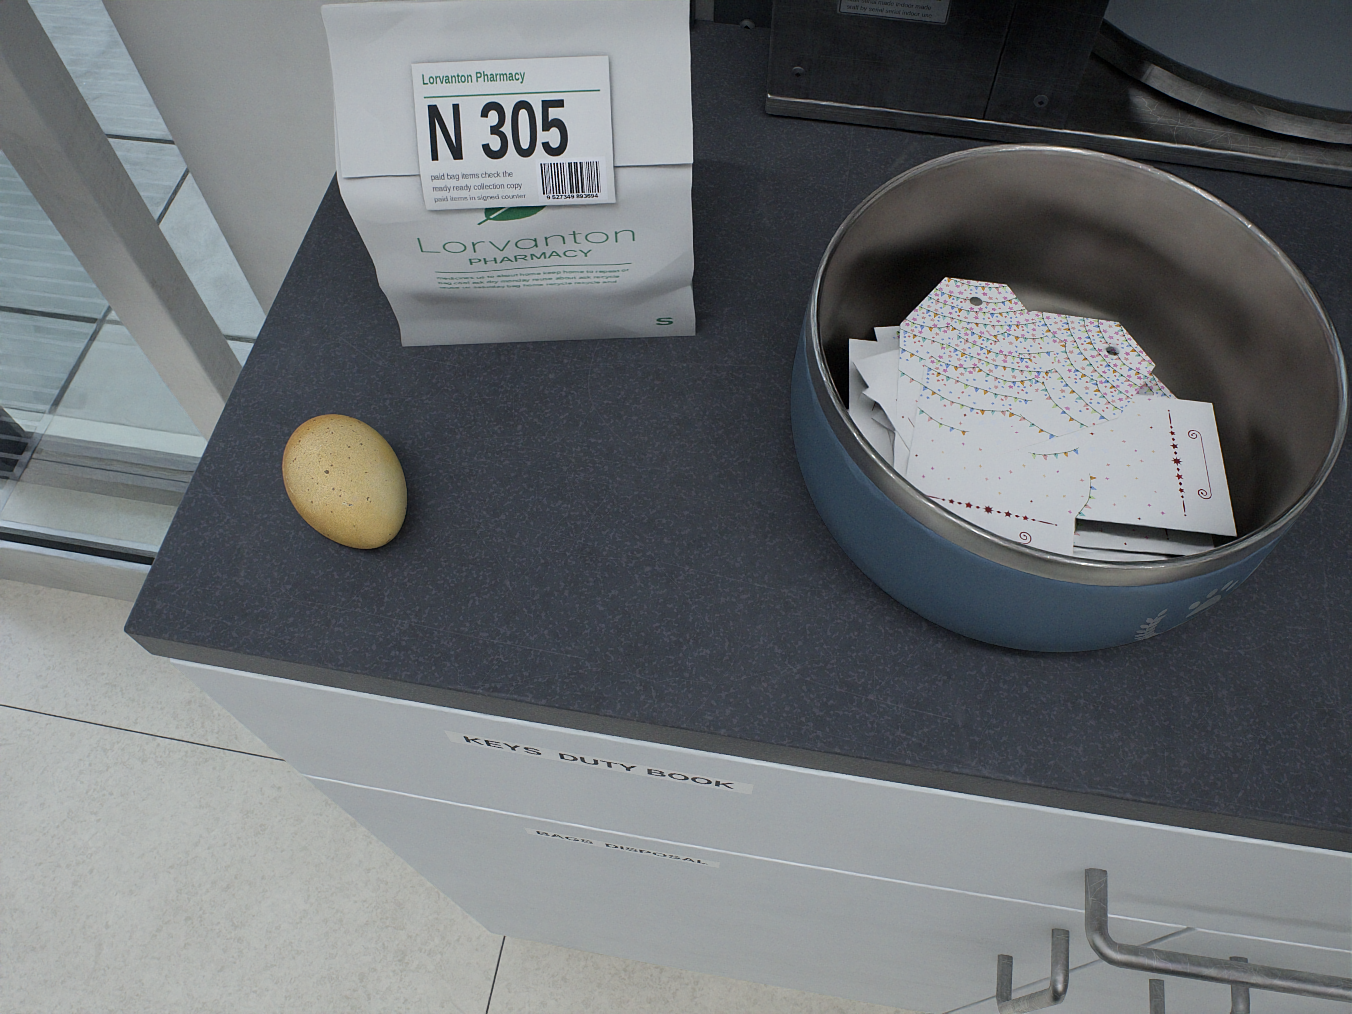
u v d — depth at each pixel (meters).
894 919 0.641
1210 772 0.370
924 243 0.431
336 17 0.363
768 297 0.480
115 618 1.407
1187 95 0.515
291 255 0.827
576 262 0.420
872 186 0.514
